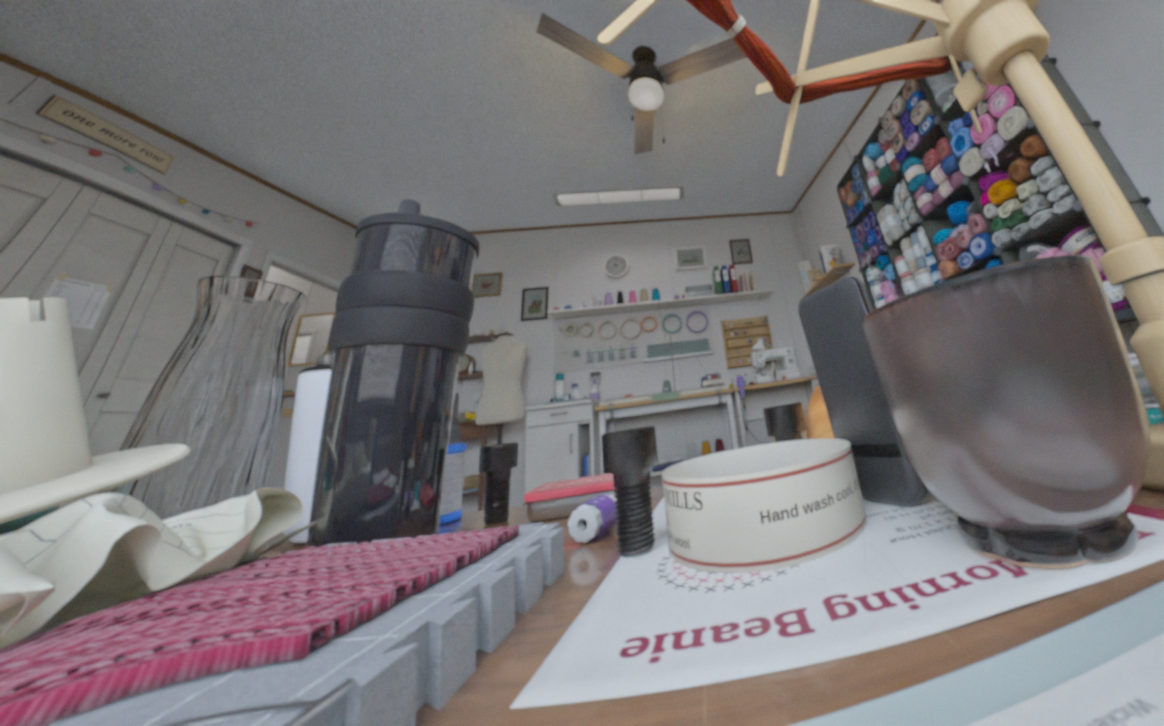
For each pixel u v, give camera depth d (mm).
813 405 262
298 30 1475
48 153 1398
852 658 79
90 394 1475
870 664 76
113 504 98
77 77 1449
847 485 159
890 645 81
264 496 156
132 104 1621
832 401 213
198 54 1462
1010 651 65
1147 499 122
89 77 1457
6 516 123
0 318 138
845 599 104
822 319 218
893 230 1797
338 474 196
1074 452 91
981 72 207
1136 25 1012
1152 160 1018
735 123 2627
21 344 141
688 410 3316
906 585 105
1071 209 971
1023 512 97
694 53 1765
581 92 2139
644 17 1734
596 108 2287
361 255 247
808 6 1786
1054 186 1015
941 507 166
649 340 3502
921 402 119
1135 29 1016
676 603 118
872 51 2117
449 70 1838
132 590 107
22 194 1354
